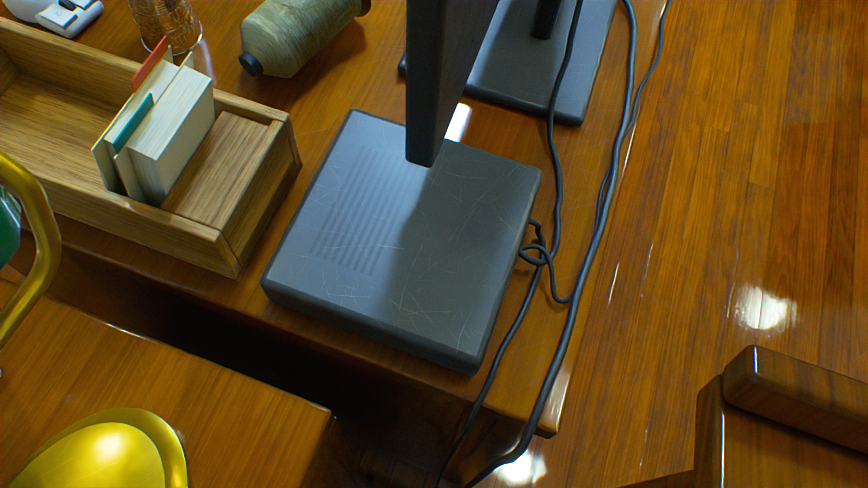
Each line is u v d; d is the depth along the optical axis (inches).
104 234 20.27
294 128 22.46
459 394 18.33
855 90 63.51
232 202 17.62
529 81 23.06
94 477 15.87
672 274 53.32
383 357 18.73
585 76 23.24
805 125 61.22
